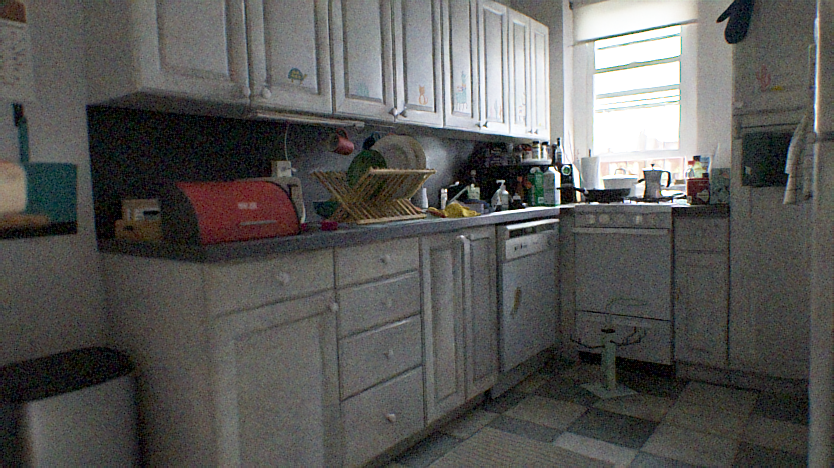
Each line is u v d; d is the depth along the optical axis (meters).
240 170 2.173
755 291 2.604
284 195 1.712
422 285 2.121
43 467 1.373
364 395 1.869
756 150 2.481
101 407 1.478
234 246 1.432
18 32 1.582
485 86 3.048
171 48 1.613
